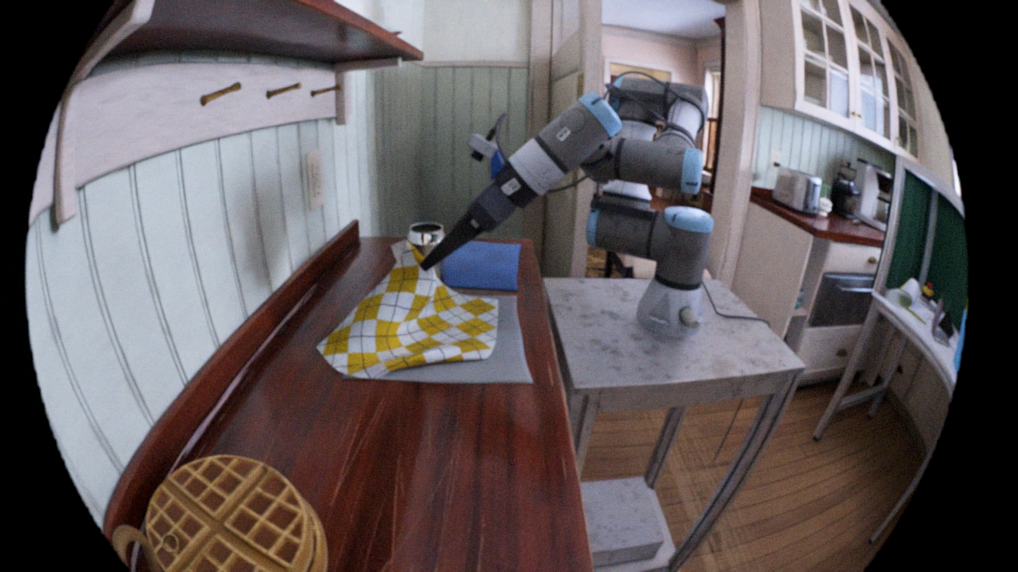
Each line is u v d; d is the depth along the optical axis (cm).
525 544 29.0
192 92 33.0
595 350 63.4
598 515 97.2
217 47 35.2
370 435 40.2
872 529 73.7
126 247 27.7
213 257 44.2
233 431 37.5
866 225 156.2
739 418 161.8
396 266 58.8
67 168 14.5
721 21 189.0
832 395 165.7
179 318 37.1
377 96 110.4
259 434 37.9
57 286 16.7
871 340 158.9
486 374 51.0
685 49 504.7
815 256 148.4
